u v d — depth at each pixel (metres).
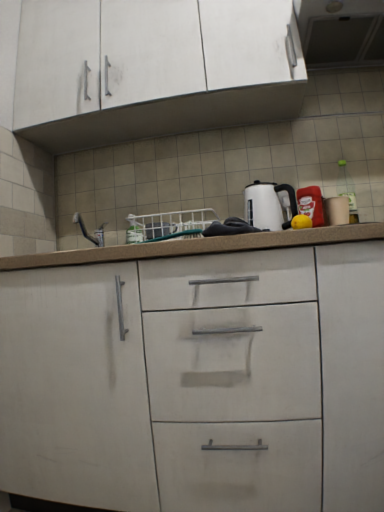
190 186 1.467
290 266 0.829
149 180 1.502
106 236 1.532
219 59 1.132
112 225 1.528
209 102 1.222
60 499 0.929
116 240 1.522
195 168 1.465
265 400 0.829
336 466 0.788
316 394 0.806
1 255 1.197
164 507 0.868
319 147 1.370
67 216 1.572
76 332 0.929
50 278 0.949
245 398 0.839
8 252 1.238
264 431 0.827
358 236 0.782
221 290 0.859
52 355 0.942
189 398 0.865
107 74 1.167
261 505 0.819
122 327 0.860
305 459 0.804
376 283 0.788
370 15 1.012
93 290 0.922
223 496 0.839
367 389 0.783
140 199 1.507
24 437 0.956
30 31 1.291
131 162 1.521
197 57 1.147
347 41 1.171
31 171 1.413
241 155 1.430
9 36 1.246
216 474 0.845
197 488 0.853
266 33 1.103
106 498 0.901
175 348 0.876
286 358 0.824
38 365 0.950
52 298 0.946
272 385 0.828
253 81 1.108
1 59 1.205
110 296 0.913
